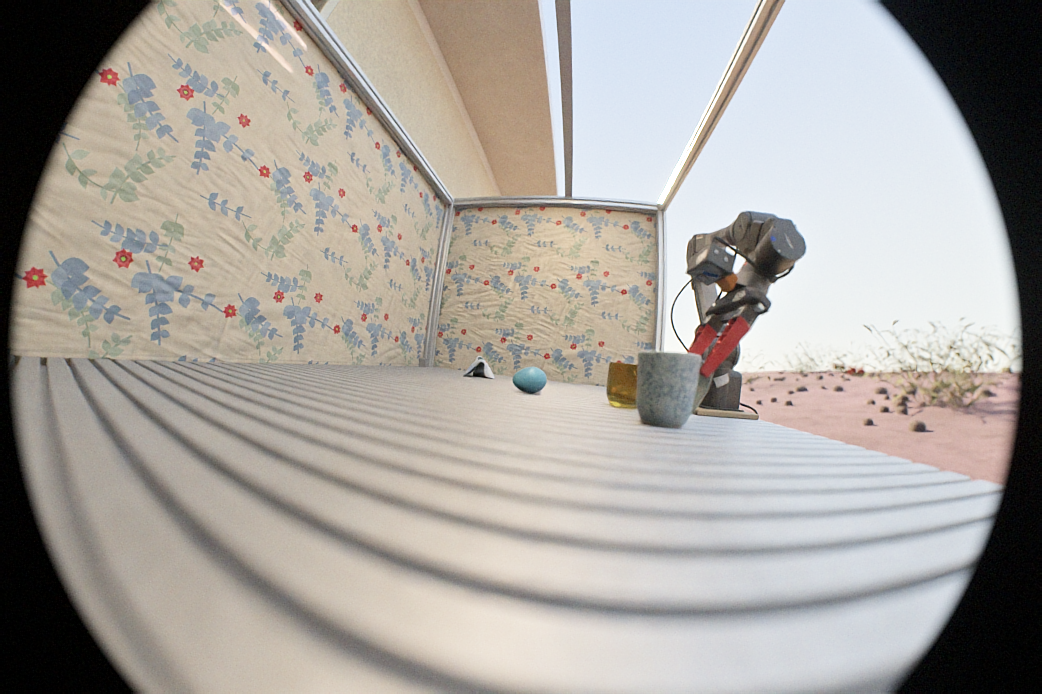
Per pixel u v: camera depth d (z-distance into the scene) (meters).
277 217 0.485
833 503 0.103
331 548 0.069
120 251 0.211
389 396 0.360
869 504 0.093
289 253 0.537
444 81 1.137
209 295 0.371
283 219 0.501
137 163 0.200
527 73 1.159
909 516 0.071
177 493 0.064
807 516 0.102
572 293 1.187
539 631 0.052
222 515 0.065
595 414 0.400
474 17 0.846
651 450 0.224
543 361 1.199
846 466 0.159
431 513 0.108
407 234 1.013
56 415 0.062
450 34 0.934
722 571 0.070
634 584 0.069
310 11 0.340
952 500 0.073
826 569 0.058
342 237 0.695
